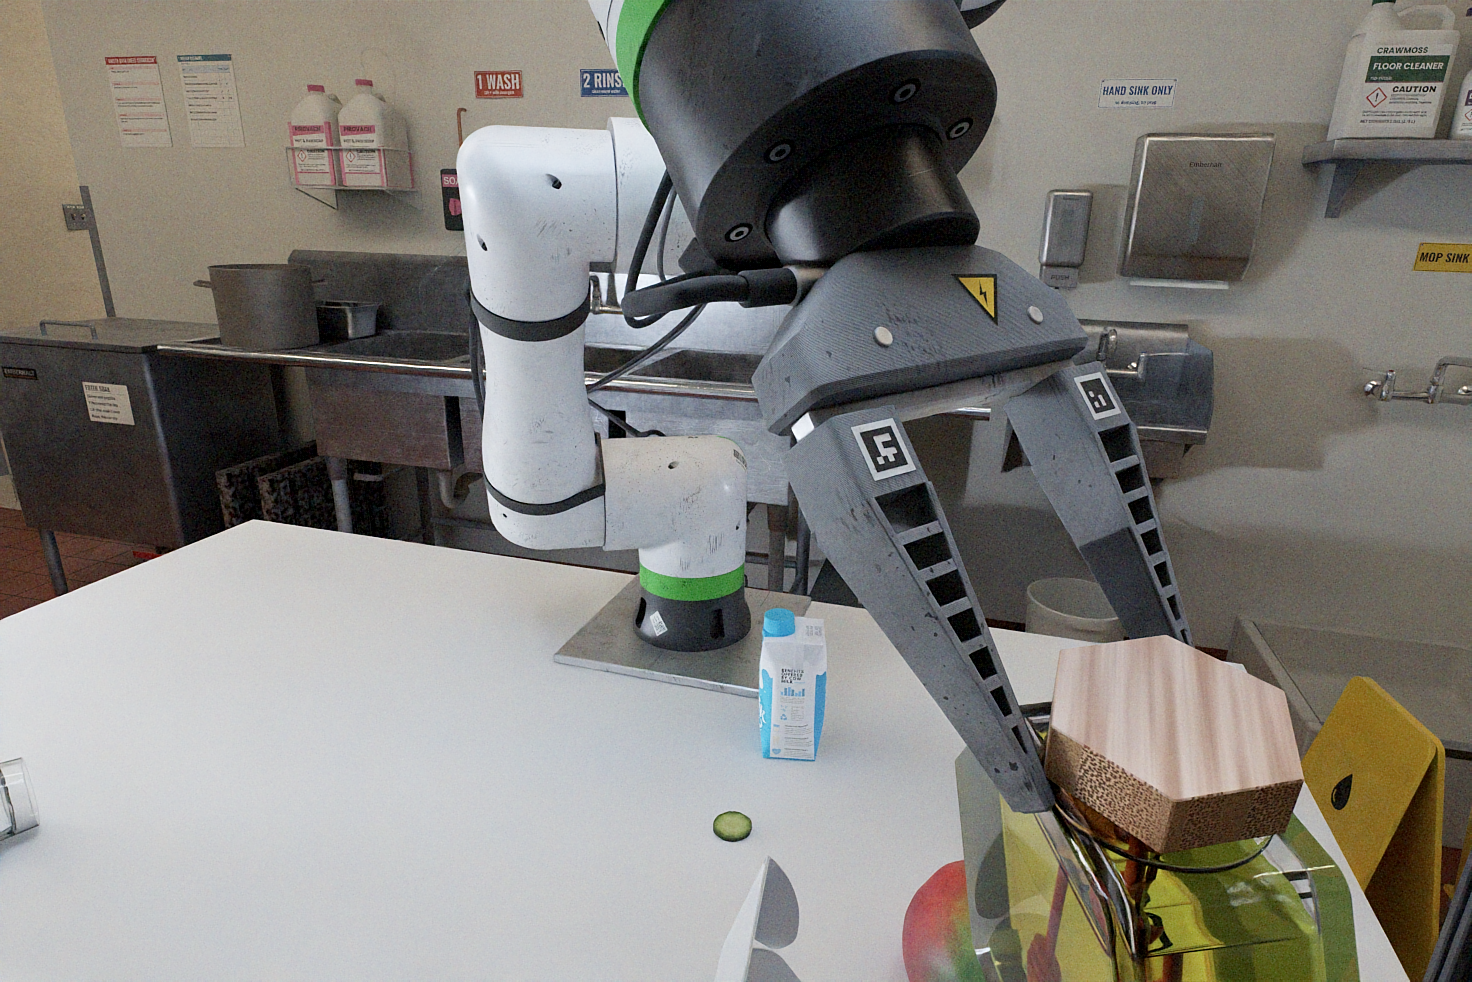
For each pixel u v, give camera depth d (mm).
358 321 2677
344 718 913
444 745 872
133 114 2879
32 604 2867
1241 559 2398
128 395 2540
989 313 246
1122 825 191
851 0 219
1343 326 2161
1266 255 2157
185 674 990
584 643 1059
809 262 243
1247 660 2314
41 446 2697
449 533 3078
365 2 2559
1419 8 1847
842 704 962
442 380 2262
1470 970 500
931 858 734
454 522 2901
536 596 1211
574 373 823
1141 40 2087
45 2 2840
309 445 2871
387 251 2795
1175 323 2259
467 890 688
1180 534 2420
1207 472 2351
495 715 925
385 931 647
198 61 2756
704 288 215
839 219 234
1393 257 2089
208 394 2710
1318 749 1494
